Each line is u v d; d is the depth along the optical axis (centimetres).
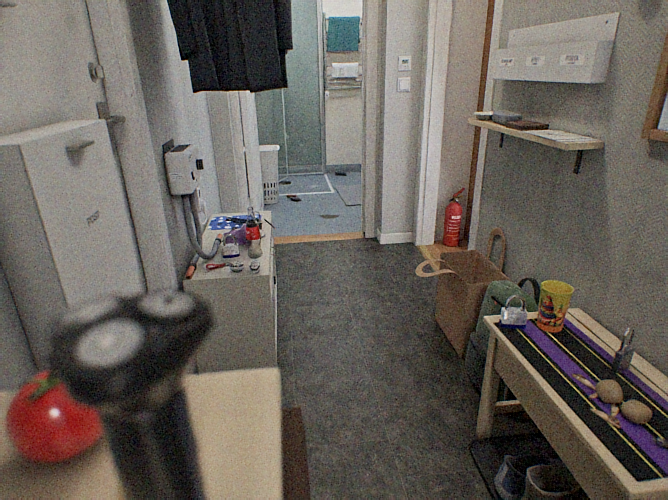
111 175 100.4
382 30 262.4
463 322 177.1
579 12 125.6
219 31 150.1
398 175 287.6
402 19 251.4
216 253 182.2
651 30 102.0
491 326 124.3
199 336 19.4
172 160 150.5
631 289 113.2
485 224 193.7
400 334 201.6
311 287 247.0
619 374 103.2
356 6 448.7
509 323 121.9
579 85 127.6
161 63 157.4
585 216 128.7
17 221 70.5
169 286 148.3
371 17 260.6
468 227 300.2
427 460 136.9
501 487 122.4
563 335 118.4
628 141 111.0
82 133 87.1
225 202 281.6
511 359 120.7
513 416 153.1
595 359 108.6
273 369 40.5
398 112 271.7
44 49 91.6
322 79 467.3
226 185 277.3
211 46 153.1
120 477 20.3
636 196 109.6
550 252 147.1
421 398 162.5
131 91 123.5
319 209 383.2
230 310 166.0
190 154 156.7
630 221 112.0
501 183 177.1
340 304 228.5
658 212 103.4
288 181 480.9
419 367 179.2
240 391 37.8
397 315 217.0
